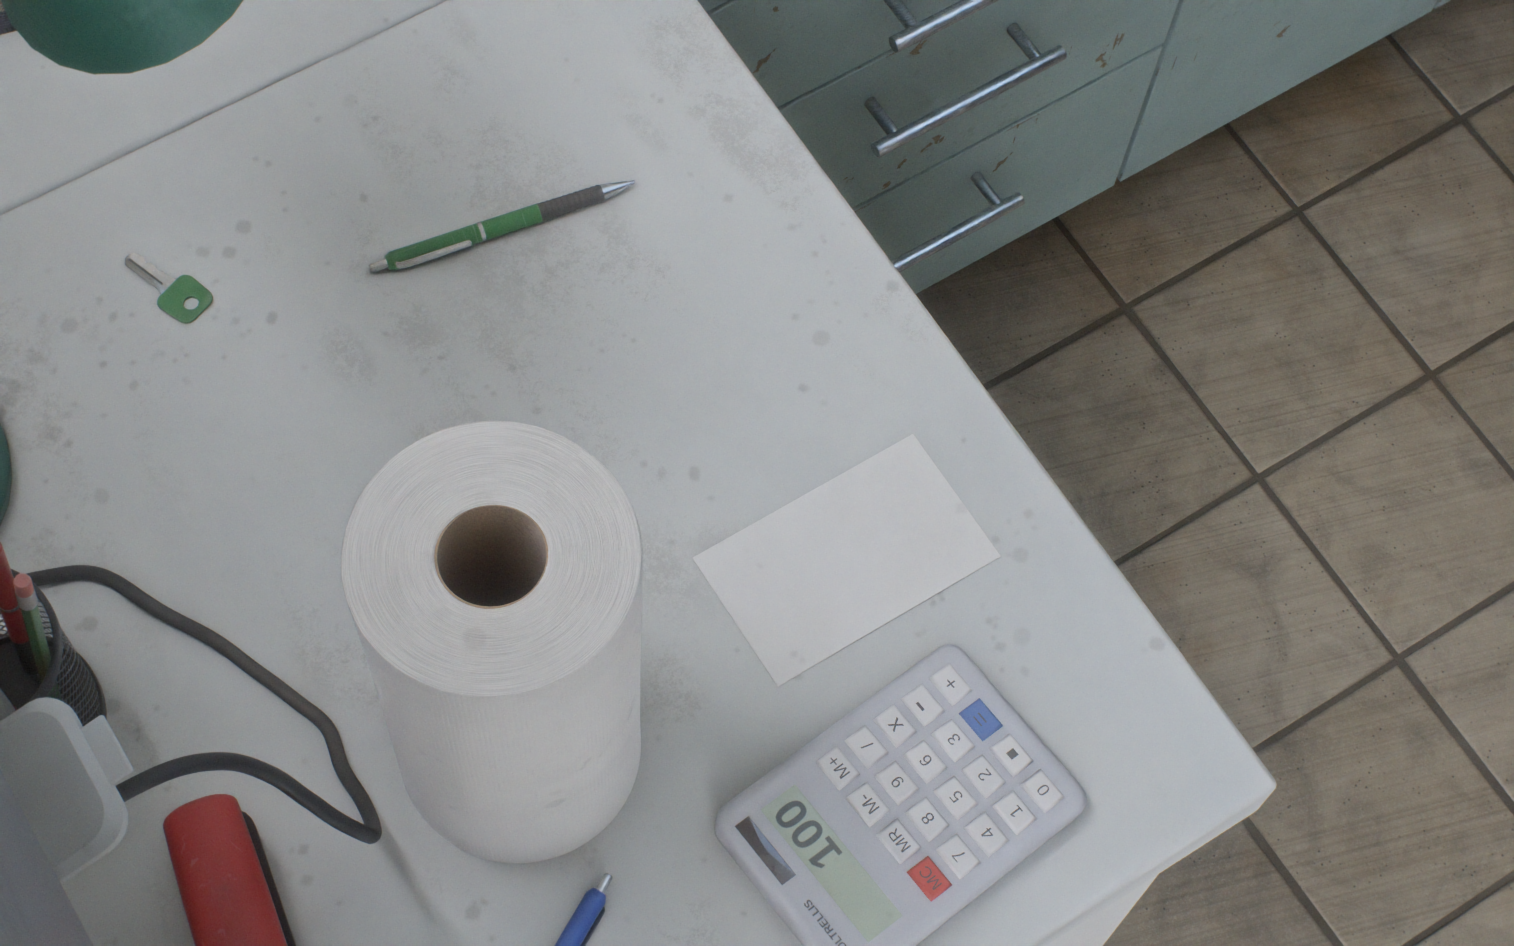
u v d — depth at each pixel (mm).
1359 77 2338
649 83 1232
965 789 1064
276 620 1101
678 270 1187
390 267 1174
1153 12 1882
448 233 1180
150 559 1111
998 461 1151
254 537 1118
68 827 809
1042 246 2243
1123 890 1080
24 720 823
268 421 1143
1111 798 1082
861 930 1033
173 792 1065
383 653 854
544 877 1056
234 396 1148
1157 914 1981
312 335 1163
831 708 1095
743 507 1135
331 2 1245
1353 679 2075
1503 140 2314
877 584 1120
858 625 1111
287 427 1142
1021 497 1143
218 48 1230
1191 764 1091
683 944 1047
